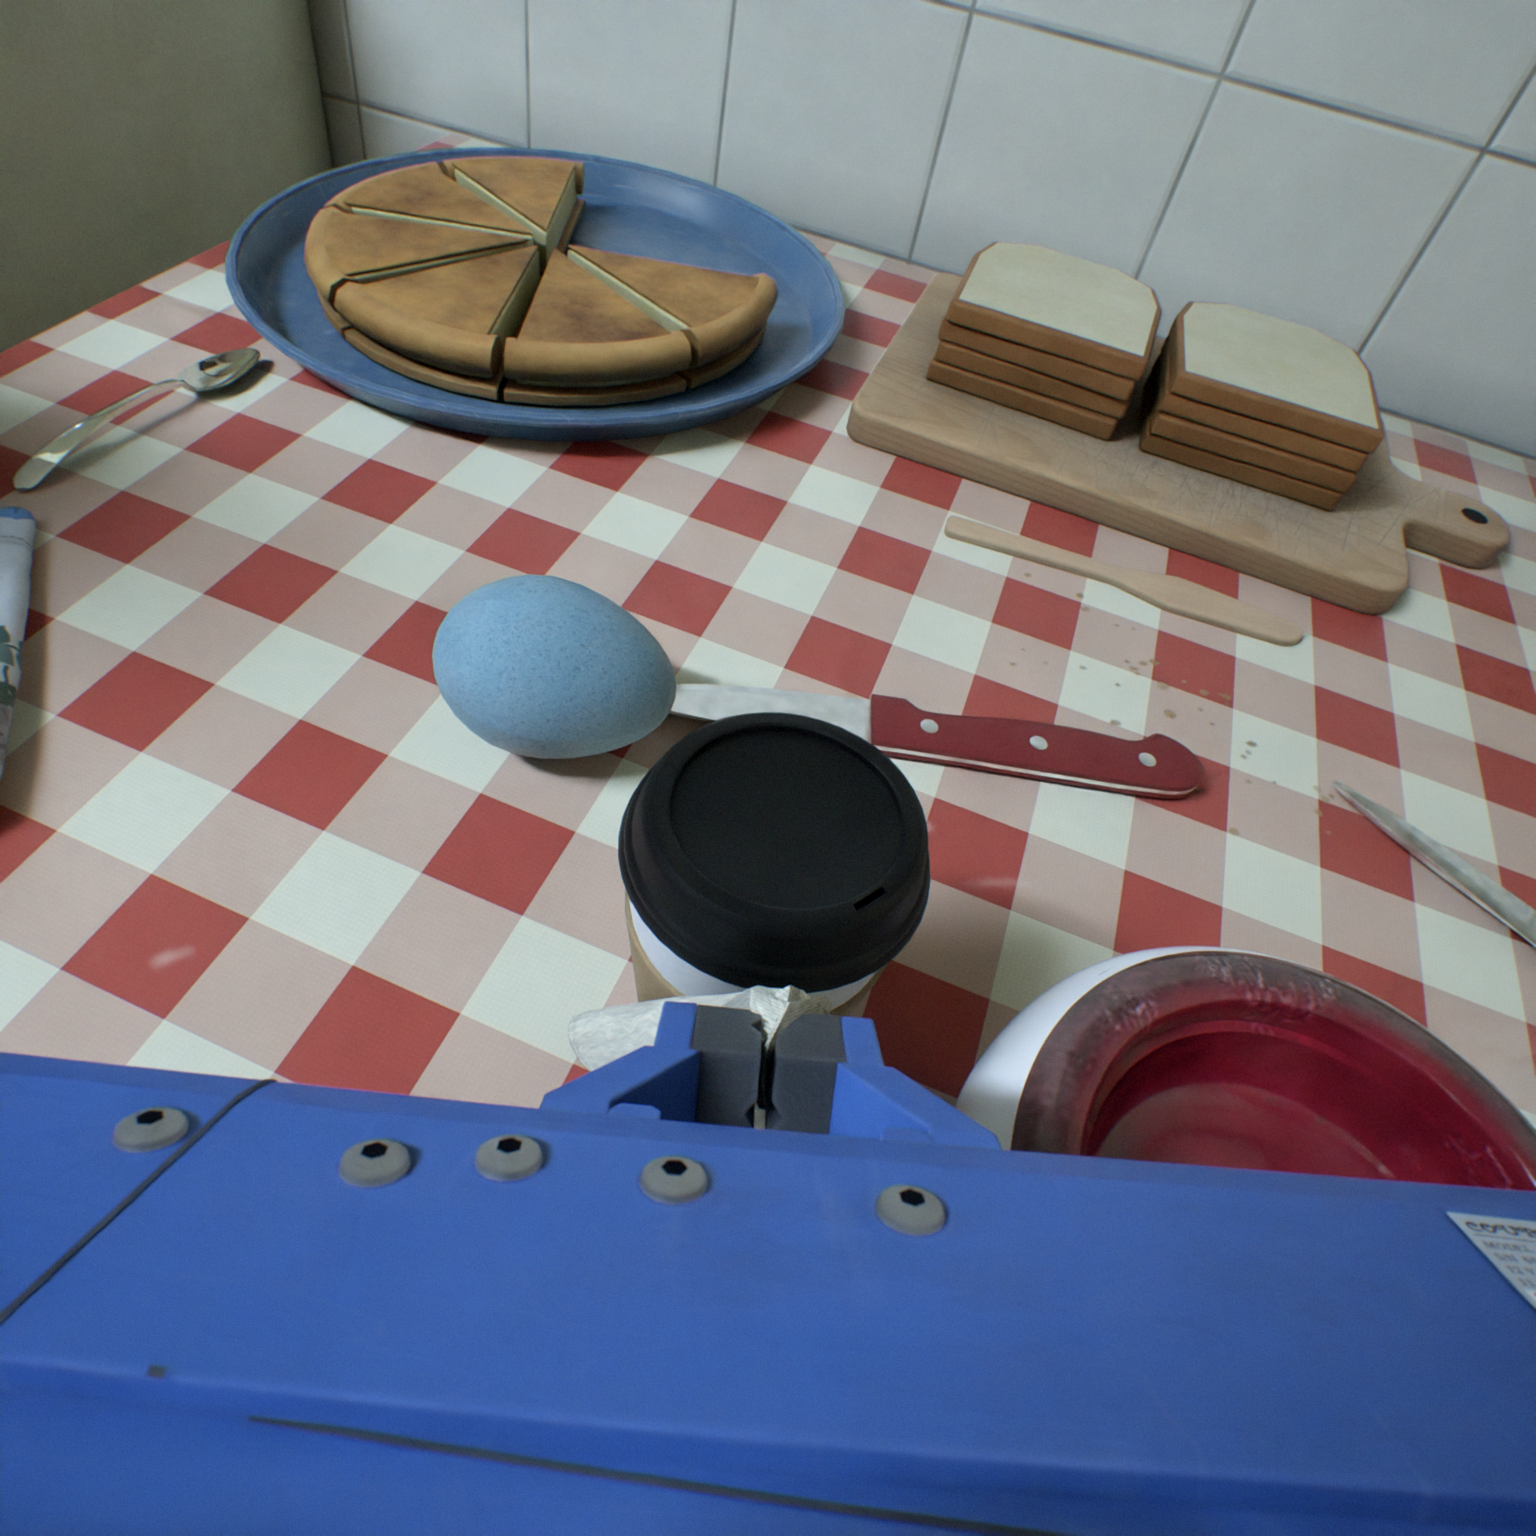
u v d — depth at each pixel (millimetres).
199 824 302
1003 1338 72
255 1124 90
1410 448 582
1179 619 437
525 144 724
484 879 303
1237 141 570
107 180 610
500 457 447
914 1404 66
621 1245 79
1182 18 540
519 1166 86
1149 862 344
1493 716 424
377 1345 67
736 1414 64
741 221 629
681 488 450
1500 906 344
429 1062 264
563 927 296
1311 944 330
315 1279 72
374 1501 58
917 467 488
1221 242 608
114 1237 74
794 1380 67
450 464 439
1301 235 590
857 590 419
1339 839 364
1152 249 625
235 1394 63
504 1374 65
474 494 427
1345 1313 77
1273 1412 67
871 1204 86
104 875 286
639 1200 84
